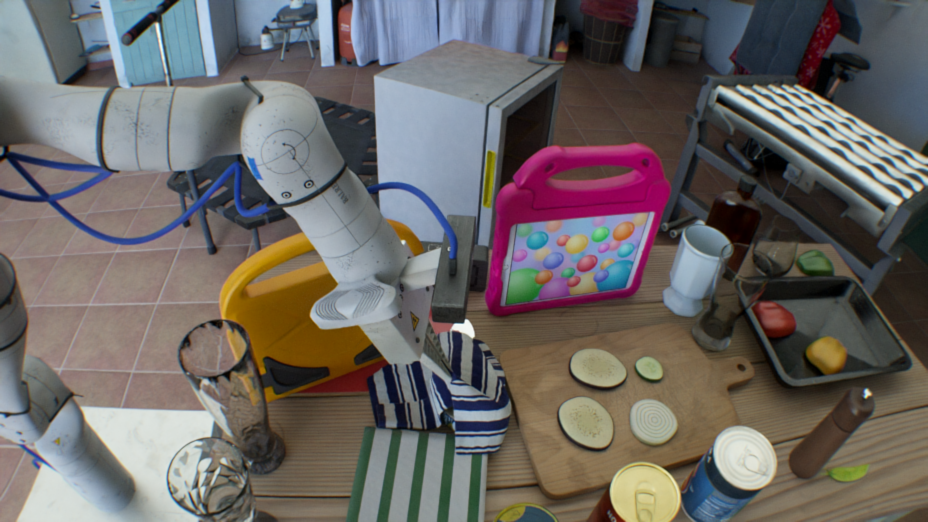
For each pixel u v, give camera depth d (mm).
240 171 454
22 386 534
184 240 2301
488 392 693
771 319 836
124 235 2317
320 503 607
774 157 2989
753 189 819
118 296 2009
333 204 441
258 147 378
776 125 1759
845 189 1560
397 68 1655
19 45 3391
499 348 808
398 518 586
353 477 638
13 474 1354
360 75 3794
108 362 1749
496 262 777
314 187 421
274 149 380
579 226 769
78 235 2305
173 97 362
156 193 2587
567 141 3129
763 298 899
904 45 2458
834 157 1585
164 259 2198
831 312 889
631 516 502
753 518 594
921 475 623
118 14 3316
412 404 723
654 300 901
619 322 858
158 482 785
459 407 658
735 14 4059
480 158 1584
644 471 542
